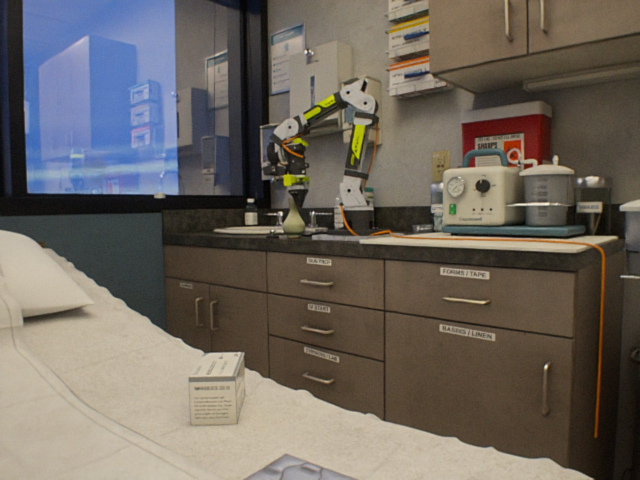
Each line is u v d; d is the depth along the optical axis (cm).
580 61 130.7
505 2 125.8
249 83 242.3
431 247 116.7
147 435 67.5
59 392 78.5
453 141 176.9
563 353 98.0
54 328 100.7
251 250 161.8
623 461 144.5
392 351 126.4
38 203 162.0
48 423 69.1
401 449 62.6
